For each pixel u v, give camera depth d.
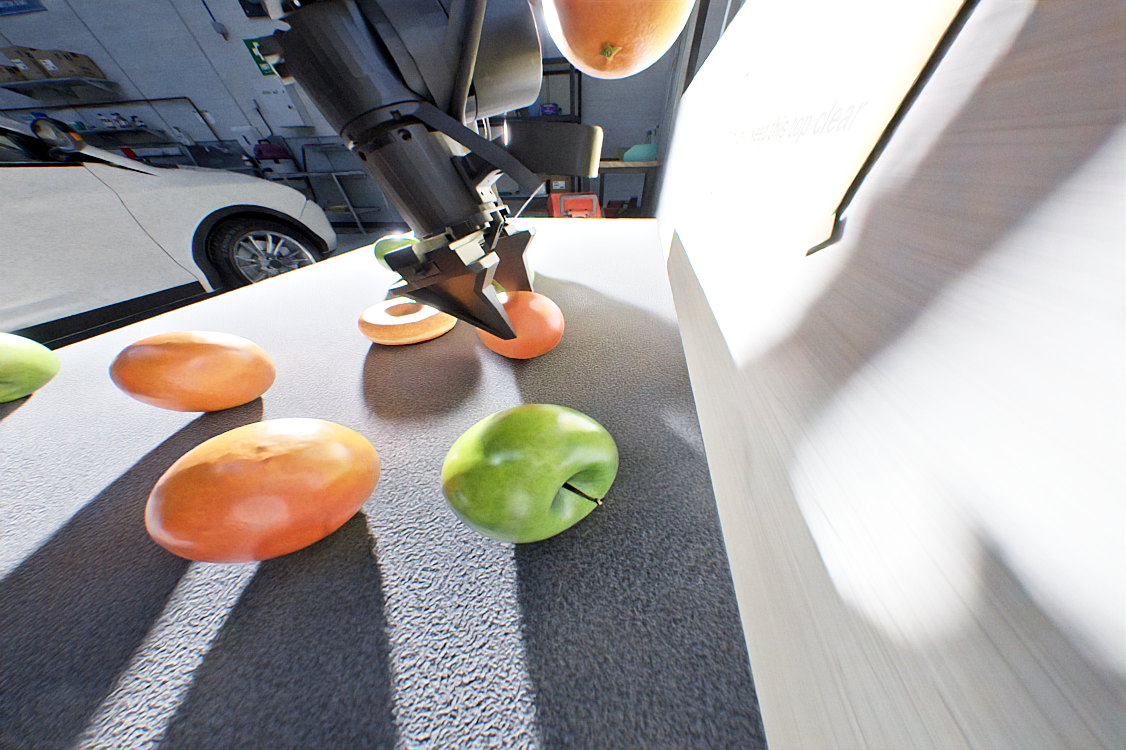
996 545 0.089
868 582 0.127
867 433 0.137
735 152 0.377
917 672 0.104
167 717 0.102
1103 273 0.076
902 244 0.133
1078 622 0.072
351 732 0.098
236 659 0.113
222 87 3.408
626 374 0.255
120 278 1.328
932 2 0.130
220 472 0.108
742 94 0.382
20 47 3.226
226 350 0.203
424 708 0.102
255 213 1.828
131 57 3.327
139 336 0.332
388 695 0.105
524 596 0.128
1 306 1.080
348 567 0.138
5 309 1.086
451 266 0.153
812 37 0.227
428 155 0.159
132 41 3.218
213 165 4.104
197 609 0.126
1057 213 0.085
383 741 0.096
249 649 0.115
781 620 0.178
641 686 0.105
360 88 0.138
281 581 0.134
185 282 1.514
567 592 0.128
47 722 0.101
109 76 3.500
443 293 0.196
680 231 0.748
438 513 0.158
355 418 0.218
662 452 0.188
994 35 0.108
